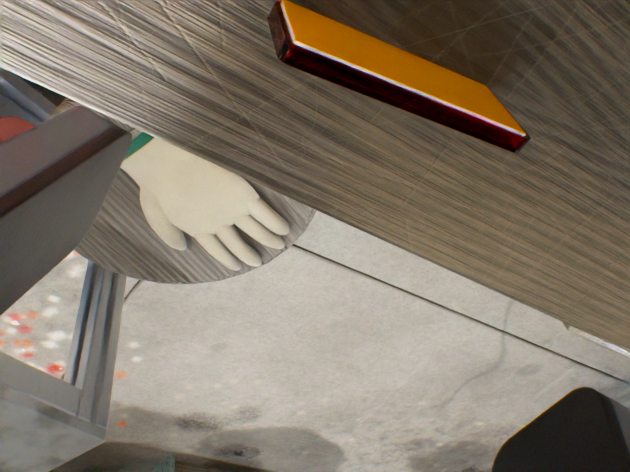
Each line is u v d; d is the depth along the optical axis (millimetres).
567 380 1919
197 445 1897
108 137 70
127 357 1565
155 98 231
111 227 709
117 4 206
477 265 318
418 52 232
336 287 1488
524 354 1789
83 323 763
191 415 1781
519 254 316
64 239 76
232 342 1579
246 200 685
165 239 705
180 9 209
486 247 309
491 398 1933
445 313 1611
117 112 232
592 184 289
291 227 744
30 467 665
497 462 90
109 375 713
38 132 64
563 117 261
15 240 59
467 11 223
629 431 75
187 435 1851
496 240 307
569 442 78
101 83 224
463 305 1598
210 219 695
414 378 1800
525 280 331
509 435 2116
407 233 295
